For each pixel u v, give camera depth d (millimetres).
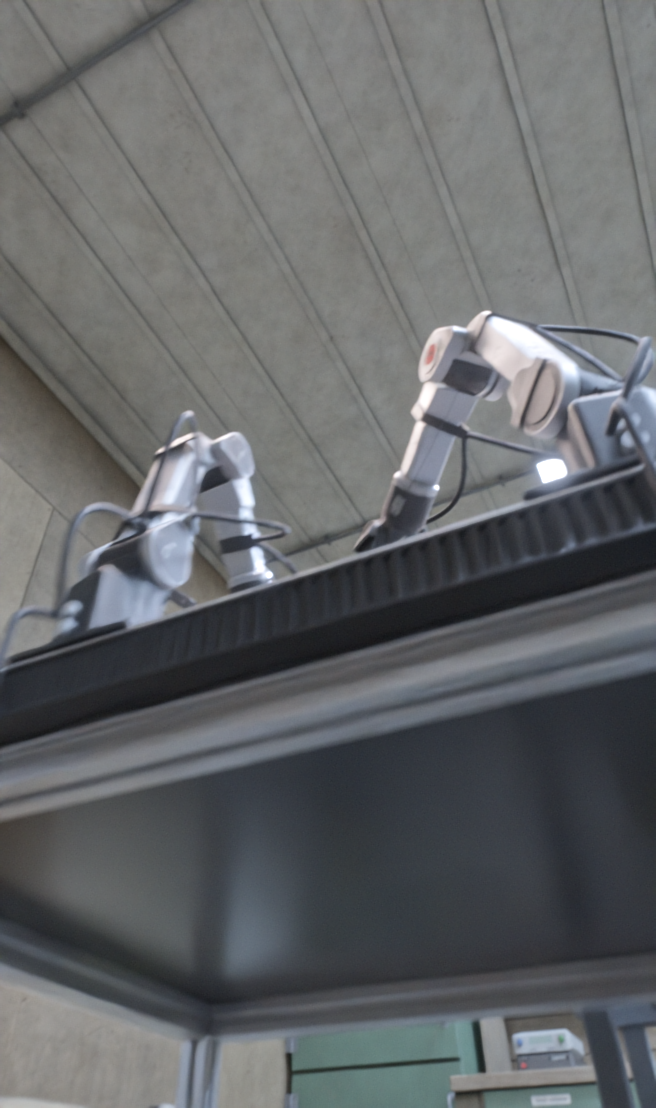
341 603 466
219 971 1115
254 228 2651
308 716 482
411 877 829
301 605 485
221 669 497
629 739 603
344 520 3714
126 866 809
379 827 731
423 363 890
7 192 2563
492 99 2351
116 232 2663
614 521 414
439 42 2240
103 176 2523
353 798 684
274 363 3056
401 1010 1127
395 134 2425
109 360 3048
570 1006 1062
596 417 534
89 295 2840
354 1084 2874
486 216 2617
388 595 457
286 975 1129
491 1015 1098
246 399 3186
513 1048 3126
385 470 3474
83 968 1038
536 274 2773
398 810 702
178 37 2233
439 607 448
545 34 2224
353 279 2789
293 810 703
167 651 514
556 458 864
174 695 536
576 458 551
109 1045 2256
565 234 2663
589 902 886
